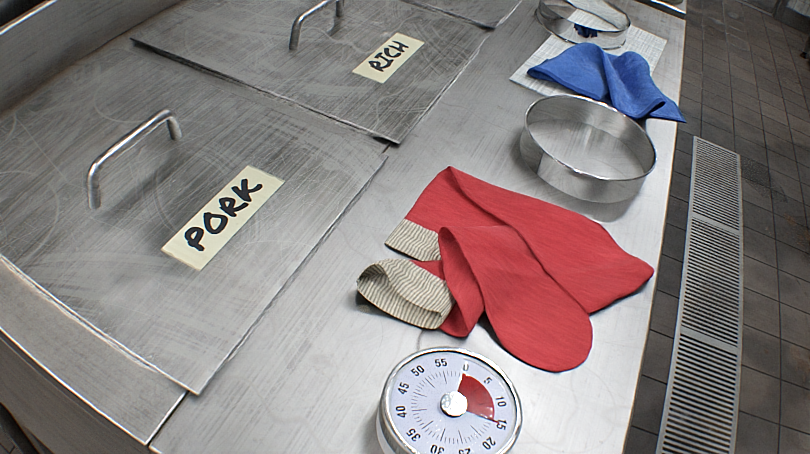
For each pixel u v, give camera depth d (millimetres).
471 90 644
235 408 333
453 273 425
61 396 332
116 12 589
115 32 600
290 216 449
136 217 417
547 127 618
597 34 763
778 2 3726
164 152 474
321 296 408
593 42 771
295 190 471
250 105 543
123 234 402
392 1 762
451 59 673
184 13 653
